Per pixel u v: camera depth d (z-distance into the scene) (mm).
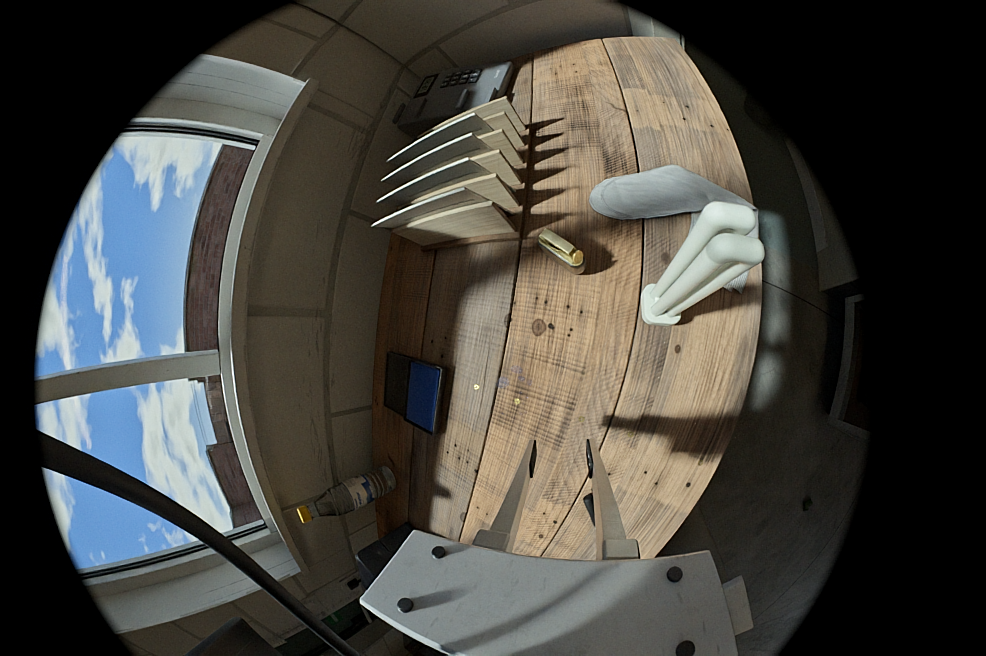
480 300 265
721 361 108
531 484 252
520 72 121
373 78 144
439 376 307
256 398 266
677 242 115
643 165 105
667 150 78
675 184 88
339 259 314
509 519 101
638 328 161
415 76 185
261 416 278
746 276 72
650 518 159
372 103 186
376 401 443
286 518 336
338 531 462
